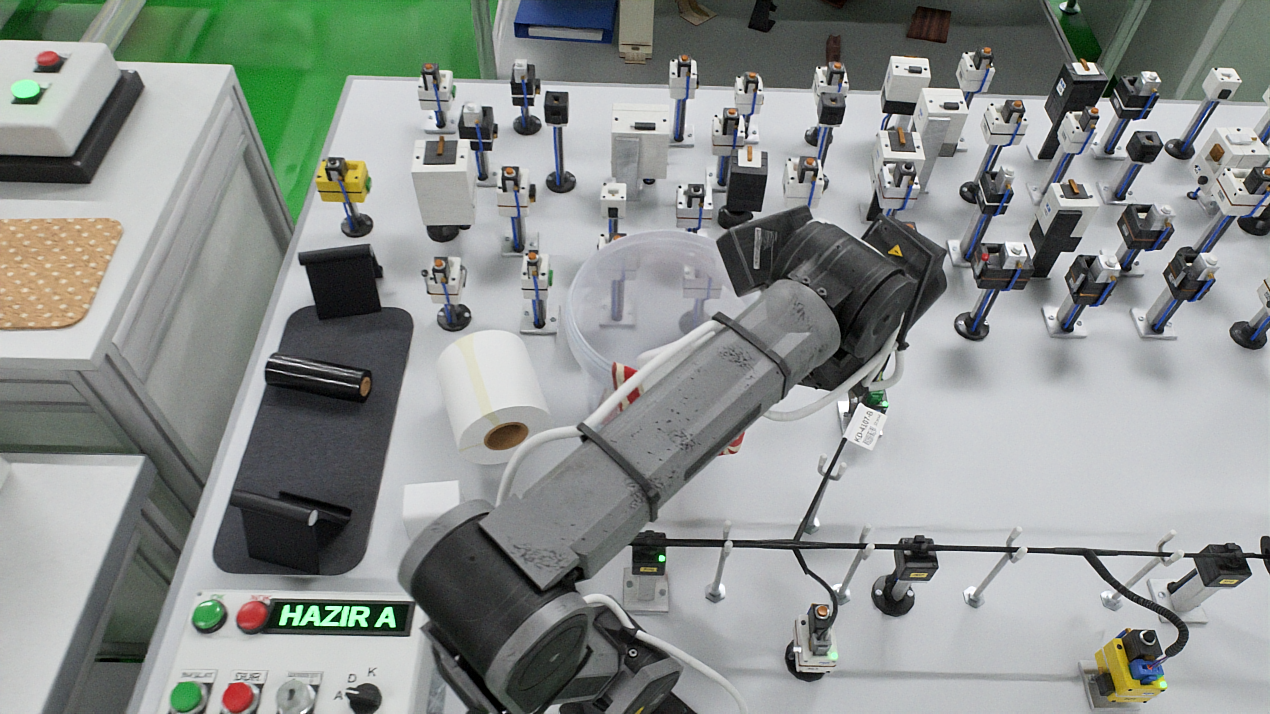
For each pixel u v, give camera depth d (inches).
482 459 36.67
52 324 36.08
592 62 101.20
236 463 37.11
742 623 33.56
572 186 47.62
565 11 103.77
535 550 16.97
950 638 33.43
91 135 41.72
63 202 40.55
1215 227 43.92
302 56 113.53
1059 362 41.55
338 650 30.09
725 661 32.68
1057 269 45.18
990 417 39.57
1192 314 43.59
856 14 108.63
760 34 105.49
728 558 35.14
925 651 33.11
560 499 17.58
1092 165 50.16
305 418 38.37
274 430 37.97
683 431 18.45
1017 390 40.51
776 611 33.88
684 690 32.01
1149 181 49.47
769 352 19.52
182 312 43.70
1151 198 48.62
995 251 39.31
